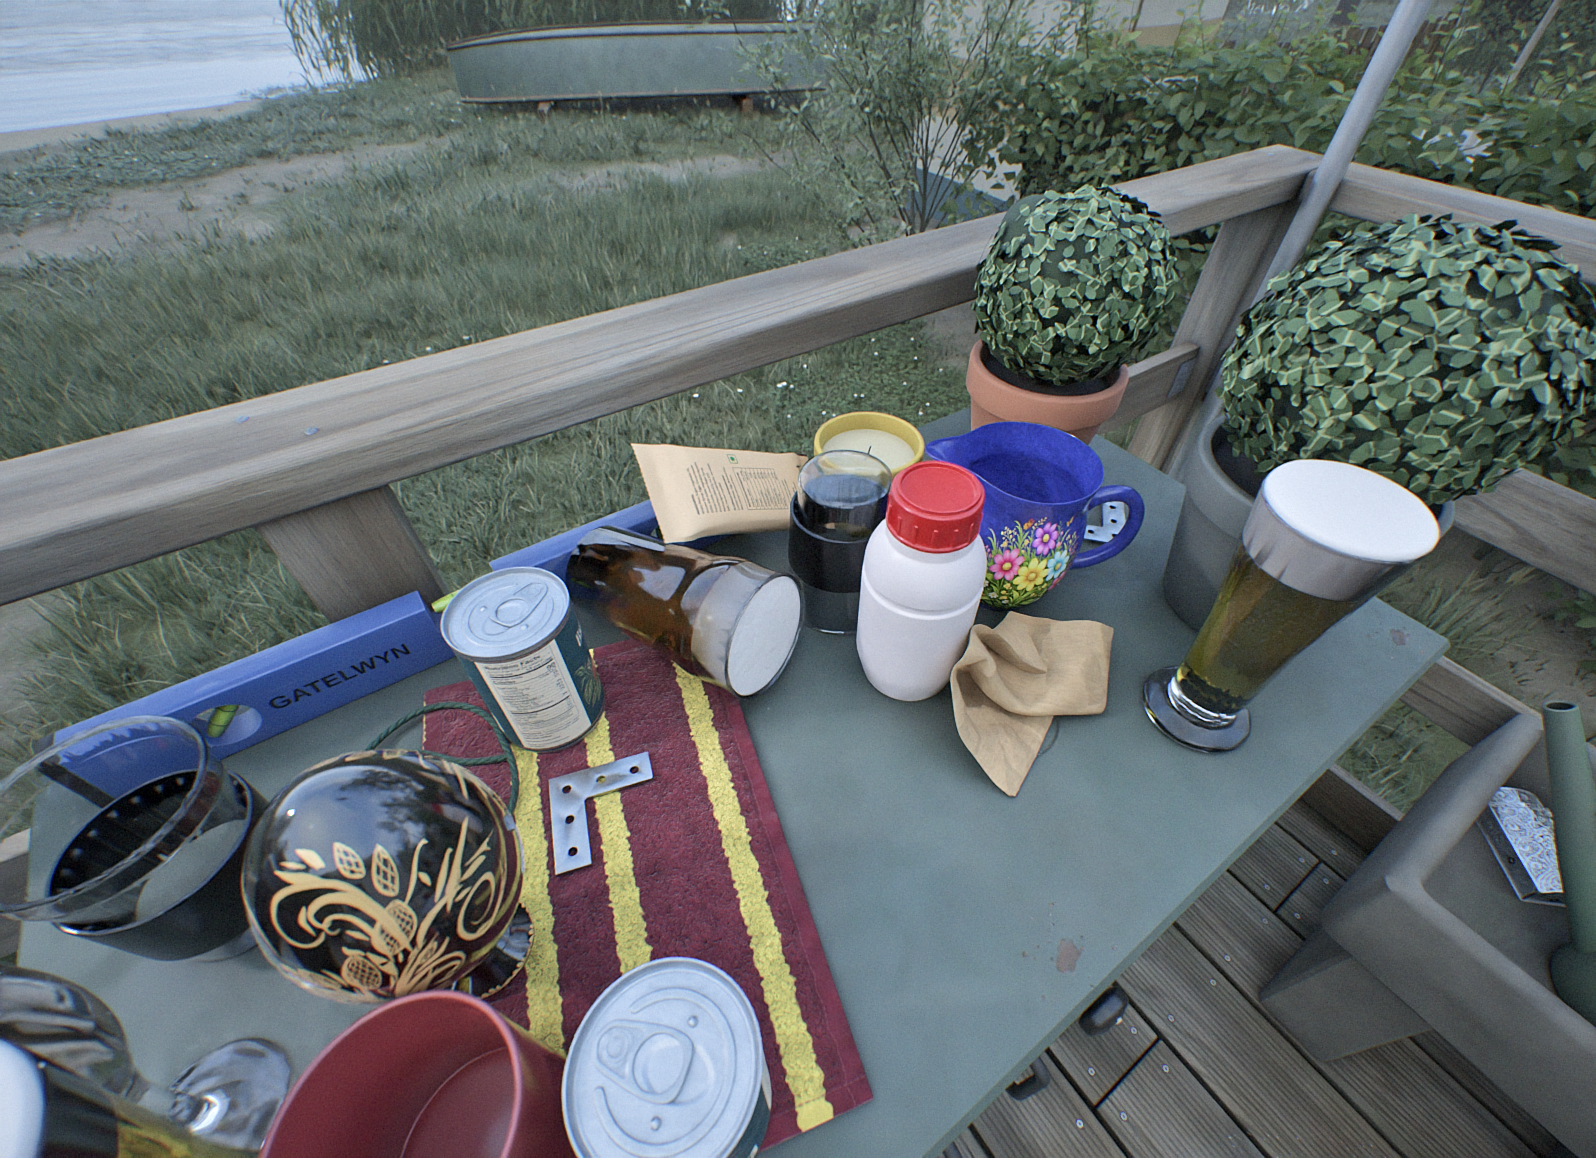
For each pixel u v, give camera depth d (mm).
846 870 380
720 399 3002
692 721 441
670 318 503
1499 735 848
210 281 3743
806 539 451
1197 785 420
